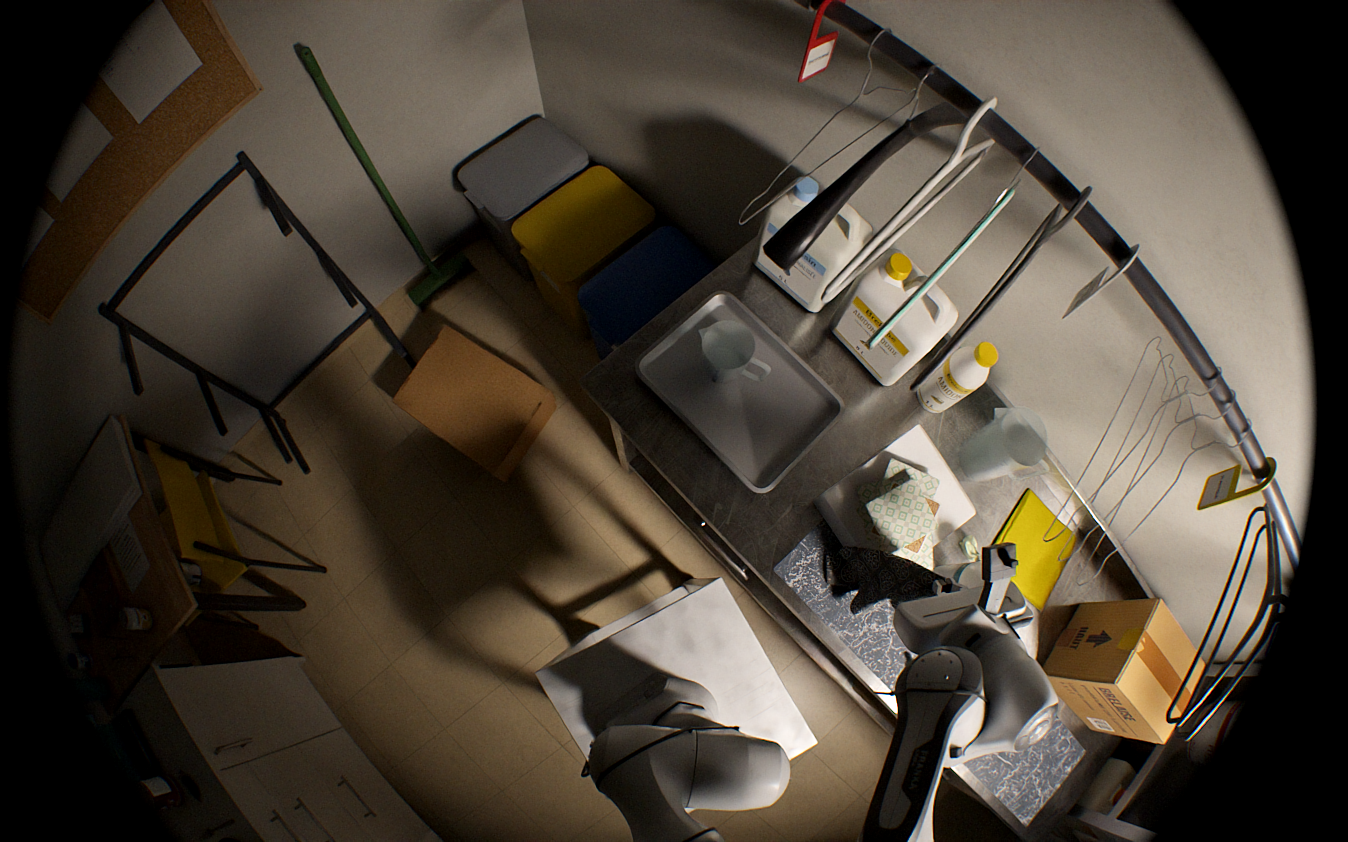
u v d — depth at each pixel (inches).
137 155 34.07
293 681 62.64
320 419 81.78
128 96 28.68
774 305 48.60
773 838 65.21
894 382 45.75
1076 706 36.84
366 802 54.67
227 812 33.75
